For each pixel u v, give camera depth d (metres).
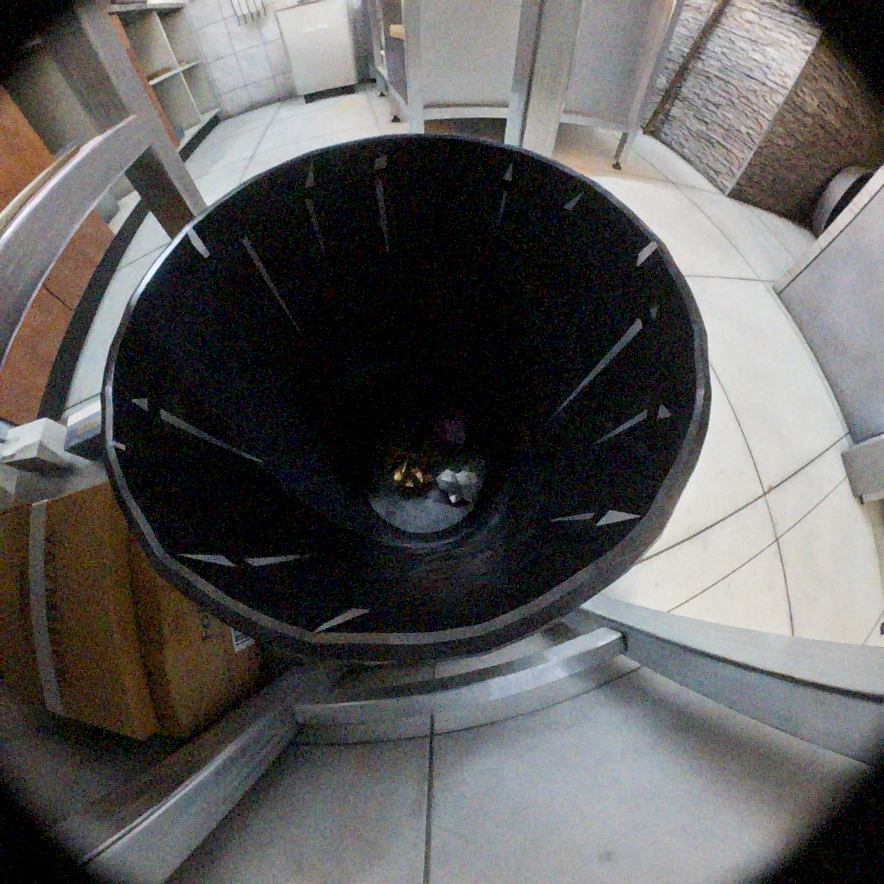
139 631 0.149
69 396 0.568
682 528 0.438
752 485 0.455
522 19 0.109
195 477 0.125
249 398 0.219
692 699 0.132
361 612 0.084
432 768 0.151
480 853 0.071
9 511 0.212
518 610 0.068
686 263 0.678
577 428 0.197
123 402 0.099
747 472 0.465
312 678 0.238
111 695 0.111
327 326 0.286
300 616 0.073
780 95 0.385
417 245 0.240
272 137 1.072
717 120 0.727
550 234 0.178
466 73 0.573
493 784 0.123
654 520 0.072
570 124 1.070
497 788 0.119
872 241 0.269
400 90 0.758
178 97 0.919
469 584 0.103
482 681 0.196
